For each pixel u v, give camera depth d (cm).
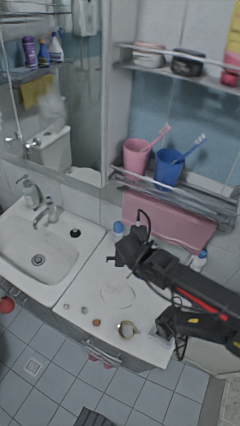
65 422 100.9
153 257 49.0
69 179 88.8
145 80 49.3
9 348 127.3
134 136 61.8
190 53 33.4
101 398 111.1
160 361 61.3
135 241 53.7
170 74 36.4
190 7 34.2
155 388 115.8
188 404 108.8
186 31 37.5
